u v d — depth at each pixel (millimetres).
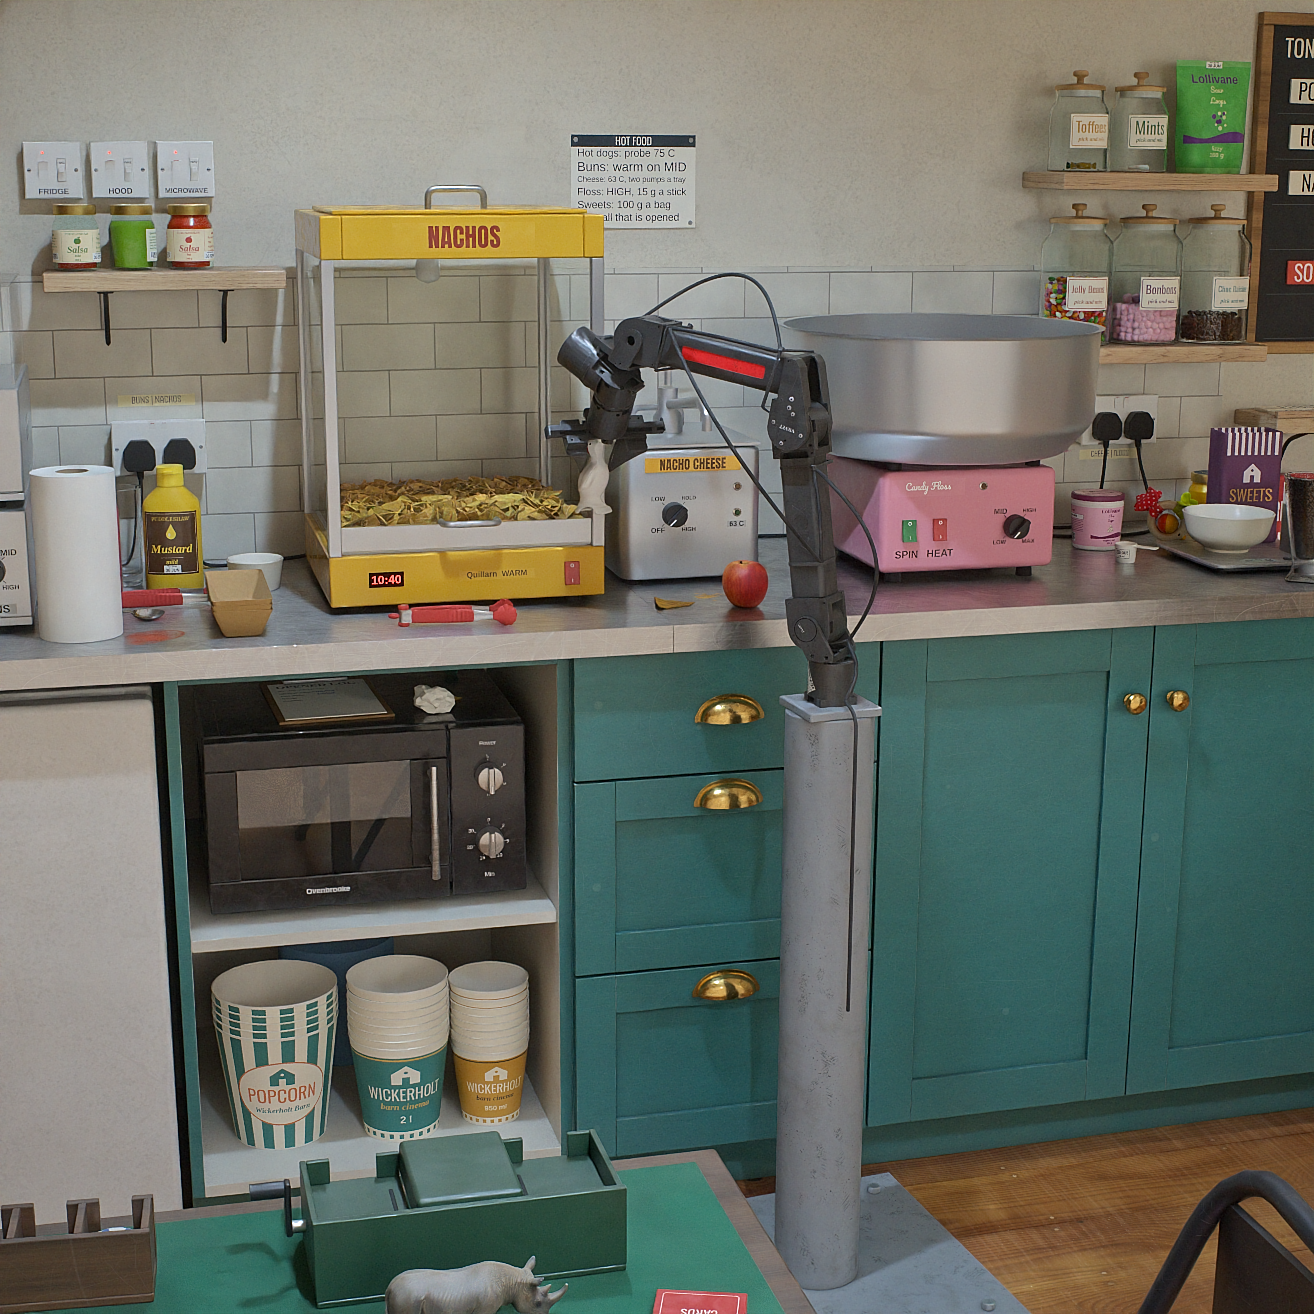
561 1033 3078
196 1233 1626
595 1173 1632
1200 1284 2962
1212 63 3548
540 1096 3261
